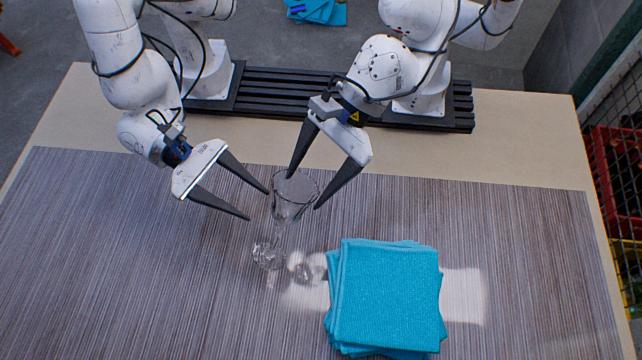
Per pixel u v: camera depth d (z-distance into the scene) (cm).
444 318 80.3
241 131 104.3
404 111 100.0
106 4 57.0
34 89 212.6
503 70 212.8
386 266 76.2
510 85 207.5
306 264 86.4
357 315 72.0
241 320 80.9
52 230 91.4
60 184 97.3
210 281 84.9
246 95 106.8
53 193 96.2
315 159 99.6
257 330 79.9
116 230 91.1
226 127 105.0
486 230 89.4
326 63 217.7
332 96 104.2
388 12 55.3
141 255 88.1
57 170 99.3
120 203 94.5
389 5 54.8
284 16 237.2
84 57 223.6
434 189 94.7
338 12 235.8
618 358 76.1
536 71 192.8
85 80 114.3
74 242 89.8
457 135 102.4
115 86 63.8
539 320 79.8
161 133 70.5
